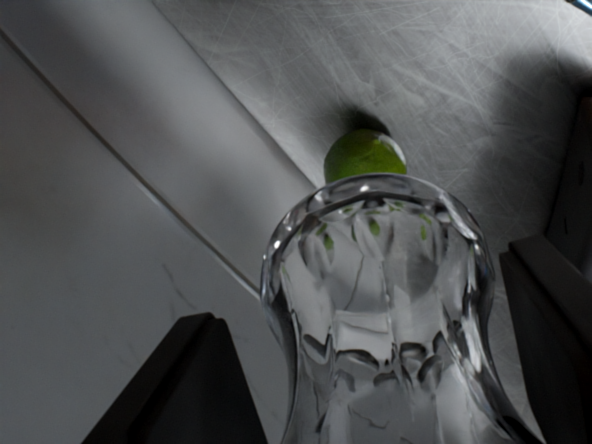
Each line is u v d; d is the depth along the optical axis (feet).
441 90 1.073
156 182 0.956
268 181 1.199
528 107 1.044
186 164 1.030
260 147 1.225
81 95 0.902
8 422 0.598
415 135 1.150
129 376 0.756
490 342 1.506
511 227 1.232
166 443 0.197
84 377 0.702
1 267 0.679
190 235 0.967
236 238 1.053
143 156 0.957
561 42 0.952
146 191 0.930
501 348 1.513
